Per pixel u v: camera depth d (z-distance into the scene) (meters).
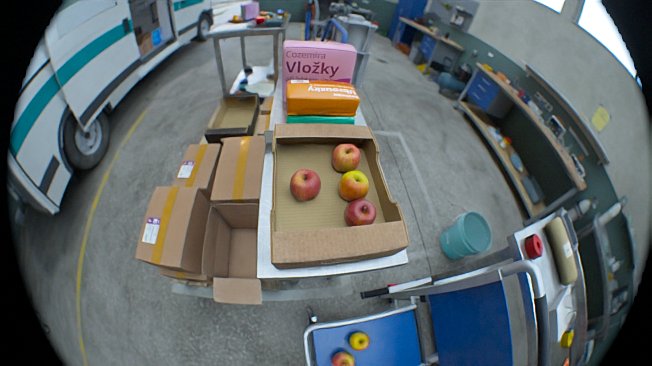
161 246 0.501
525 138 1.840
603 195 0.599
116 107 1.594
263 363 0.689
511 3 1.204
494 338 0.242
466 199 1.543
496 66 2.074
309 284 0.996
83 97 0.619
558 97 1.139
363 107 2.063
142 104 1.666
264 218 0.386
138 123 1.469
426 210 1.403
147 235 0.503
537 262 0.382
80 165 0.770
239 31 0.988
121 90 1.228
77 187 0.845
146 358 0.454
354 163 0.442
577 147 0.989
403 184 1.514
